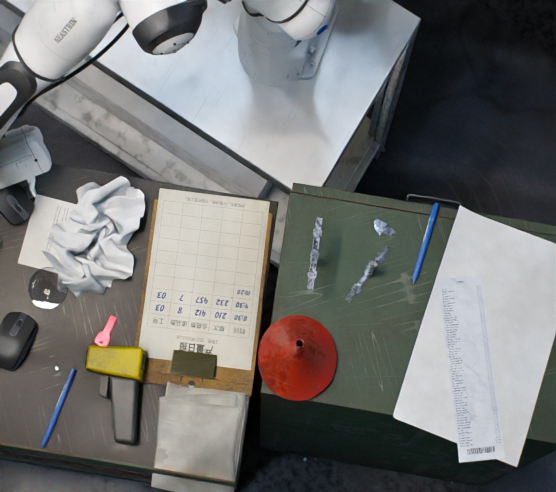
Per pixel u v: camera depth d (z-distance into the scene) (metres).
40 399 2.350
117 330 2.380
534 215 3.278
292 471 3.124
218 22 2.558
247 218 2.424
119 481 3.111
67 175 2.443
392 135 3.317
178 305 2.388
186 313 2.384
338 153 2.504
